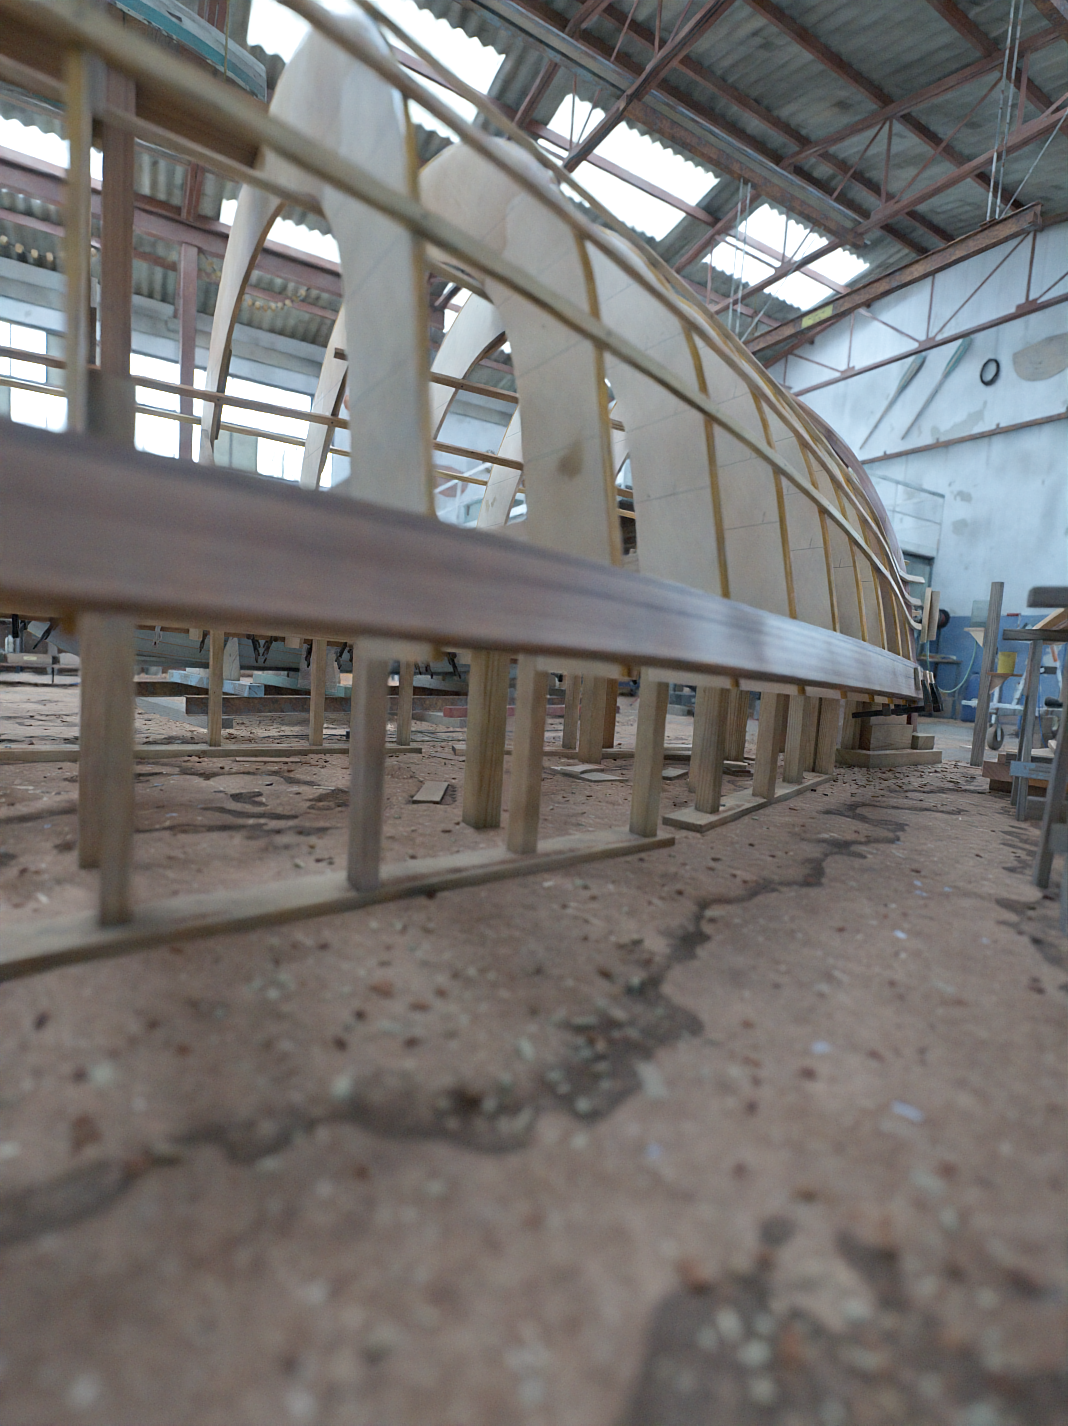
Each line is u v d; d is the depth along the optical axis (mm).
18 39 1599
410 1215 615
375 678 1262
